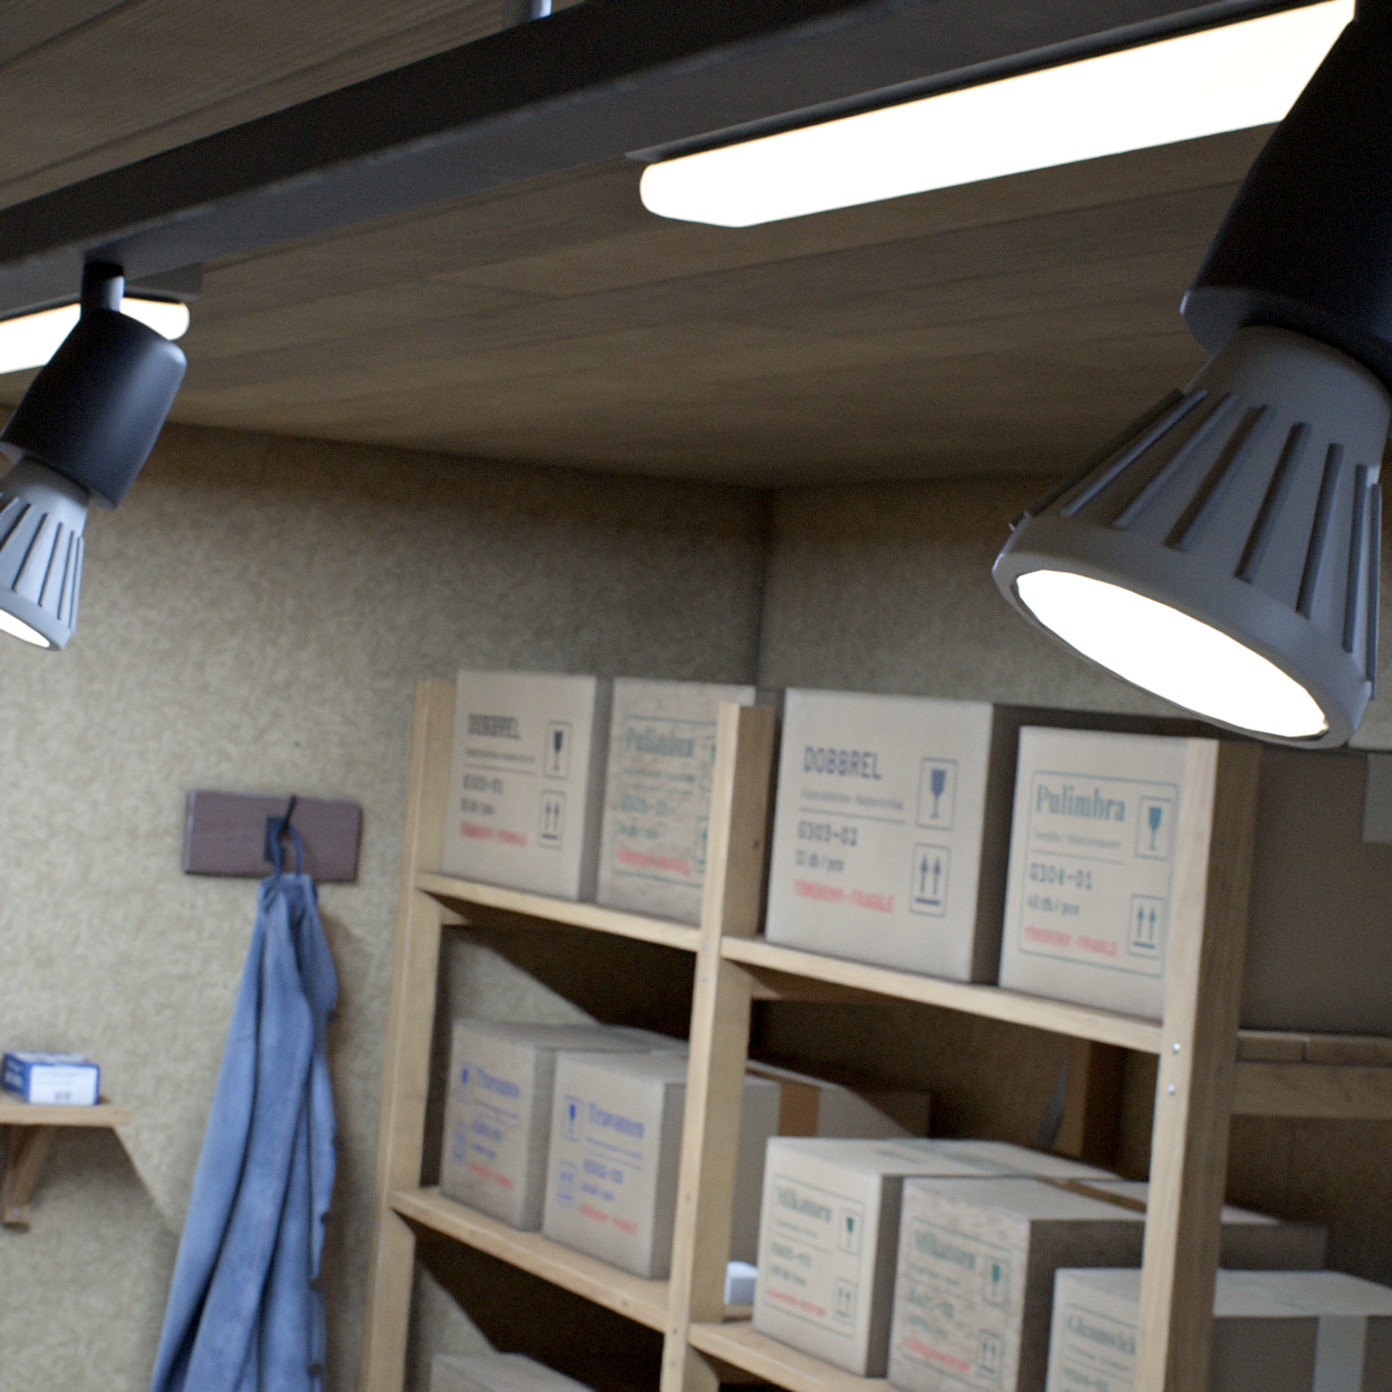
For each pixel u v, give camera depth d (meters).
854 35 0.577
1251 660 0.437
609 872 4.047
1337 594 0.438
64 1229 4.411
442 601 4.585
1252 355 0.451
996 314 2.567
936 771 3.357
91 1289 4.428
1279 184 0.453
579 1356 4.545
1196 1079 2.896
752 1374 3.727
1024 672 4.150
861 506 4.543
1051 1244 3.230
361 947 4.558
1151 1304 2.917
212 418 4.285
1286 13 1.272
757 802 3.699
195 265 2.621
